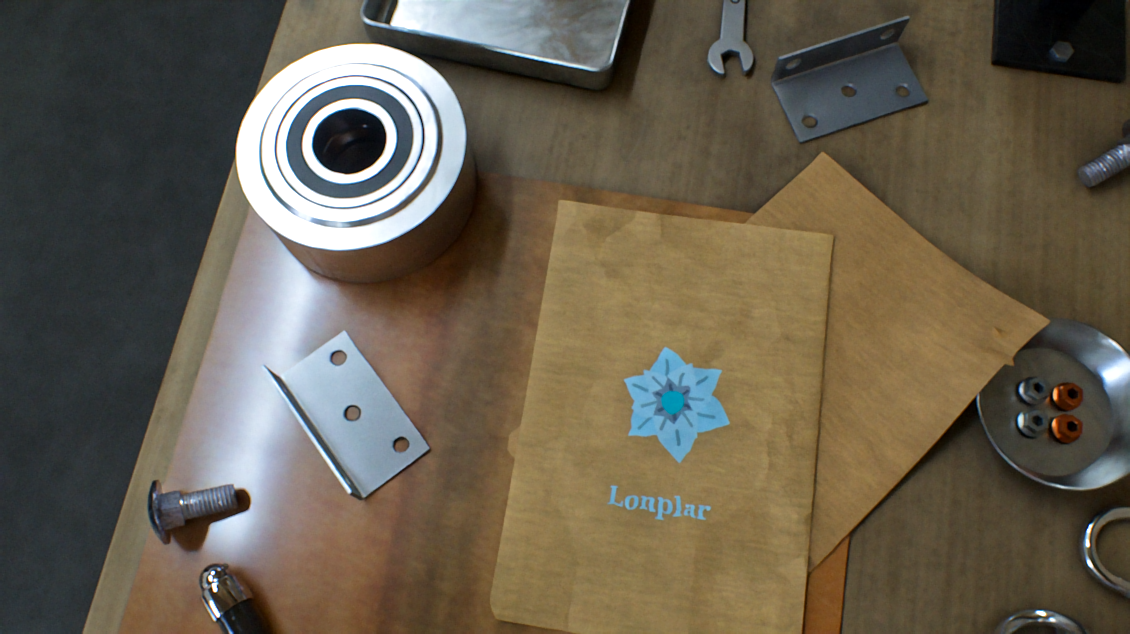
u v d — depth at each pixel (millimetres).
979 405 421
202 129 1520
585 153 487
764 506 425
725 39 500
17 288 1441
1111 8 501
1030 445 433
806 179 477
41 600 1296
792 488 426
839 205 472
